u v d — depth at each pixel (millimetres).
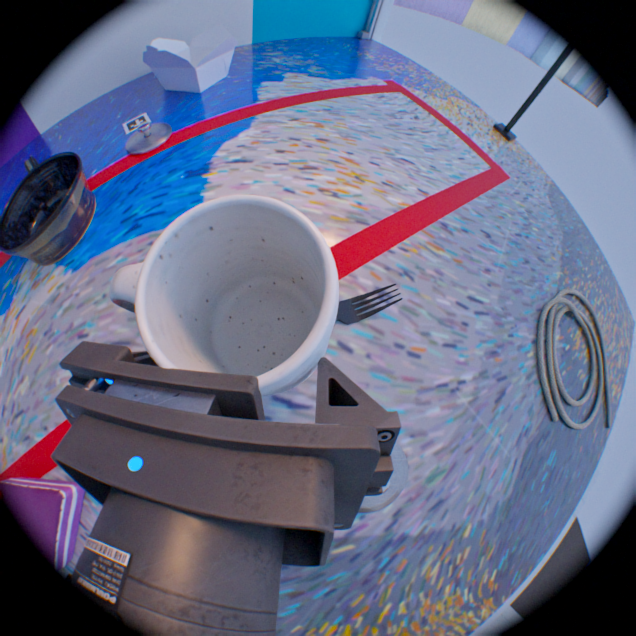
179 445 56
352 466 60
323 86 411
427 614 172
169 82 337
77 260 242
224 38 321
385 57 535
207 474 50
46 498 120
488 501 231
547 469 251
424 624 166
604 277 410
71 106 309
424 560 201
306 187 316
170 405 66
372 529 210
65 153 208
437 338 281
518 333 304
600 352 322
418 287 296
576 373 306
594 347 333
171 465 50
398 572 194
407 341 275
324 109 381
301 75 419
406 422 249
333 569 190
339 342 263
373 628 162
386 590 185
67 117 318
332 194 318
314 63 450
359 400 102
